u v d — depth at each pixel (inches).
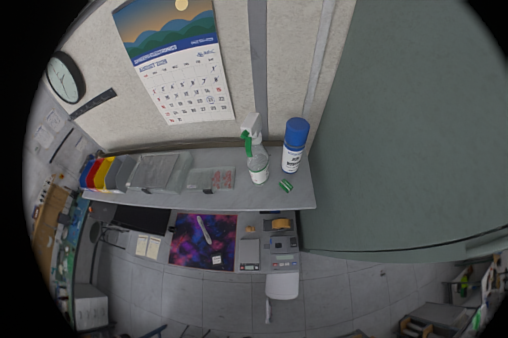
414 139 5.18
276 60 12.02
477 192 2.16
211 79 12.77
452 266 44.98
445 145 3.53
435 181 4.12
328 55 11.38
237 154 20.03
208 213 32.64
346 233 12.01
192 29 7.85
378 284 47.88
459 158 2.93
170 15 6.03
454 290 31.08
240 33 9.33
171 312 37.10
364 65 7.97
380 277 49.10
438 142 3.86
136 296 36.48
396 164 6.53
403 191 6.02
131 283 39.27
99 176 14.03
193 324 36.18
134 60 8.28
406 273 48.95
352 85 10.08
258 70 12.78
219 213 32.87
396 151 6.48
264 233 30.96
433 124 3.98
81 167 35.80
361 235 9.67
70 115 8.75
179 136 20.41
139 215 20.84
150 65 9.52
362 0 5.30
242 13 7.70
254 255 27.21
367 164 9.25
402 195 6.08
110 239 48.07
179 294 42.55
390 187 7.02
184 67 10.94
